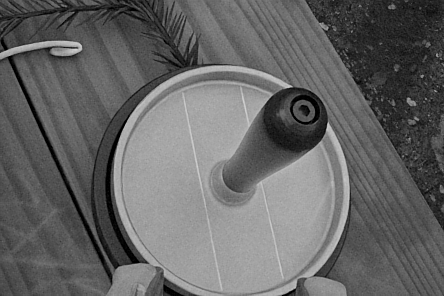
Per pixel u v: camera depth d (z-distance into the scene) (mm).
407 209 368
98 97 350
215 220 312
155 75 363
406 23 1402
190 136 321
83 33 362
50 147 343
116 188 295
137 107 309
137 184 308
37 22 358
